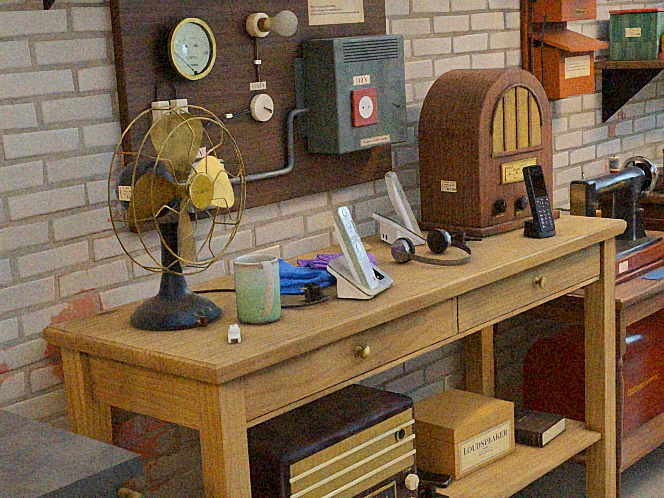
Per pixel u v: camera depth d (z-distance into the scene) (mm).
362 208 2899
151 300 2163
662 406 3532
